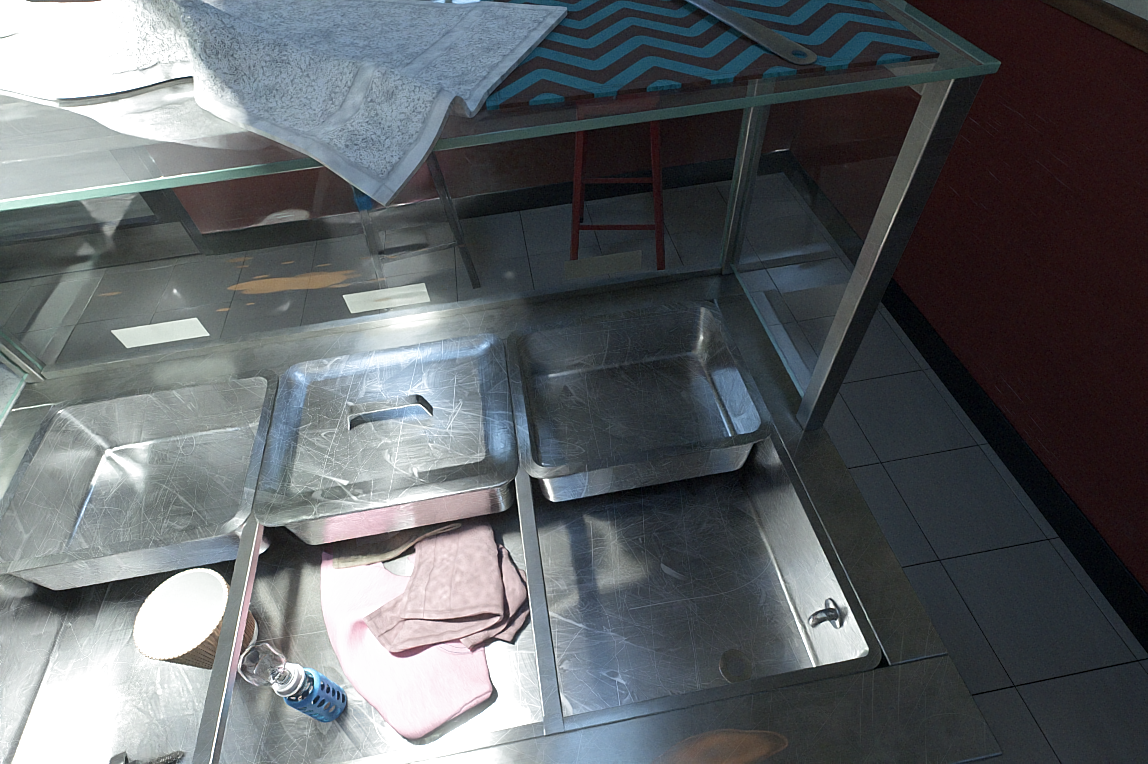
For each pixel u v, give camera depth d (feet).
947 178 5.685
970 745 1.688
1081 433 4.712
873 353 6.515
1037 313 4.934
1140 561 4.402
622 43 1.466
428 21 1.634
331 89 1.313
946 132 1.437
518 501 2.281
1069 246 4.552
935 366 6.256
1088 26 4.139
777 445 2.376
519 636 2.429
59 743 2.273
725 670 2.298
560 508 2.794
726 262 2.997
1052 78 4.465
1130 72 3.918
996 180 5.124
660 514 2.744
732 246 2.923
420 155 1.197
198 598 2.415
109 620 2.573
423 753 1.756
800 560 2.298
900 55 1.330
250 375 2.779
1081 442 4.725
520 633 2.436
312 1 1.805
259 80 1.357
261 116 1.313
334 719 2.258
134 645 2.497
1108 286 4.301
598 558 2.624
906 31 1.412
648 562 2.599
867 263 1.776
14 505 2.418
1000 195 5.108
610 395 2.980
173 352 2.865
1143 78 3.847
